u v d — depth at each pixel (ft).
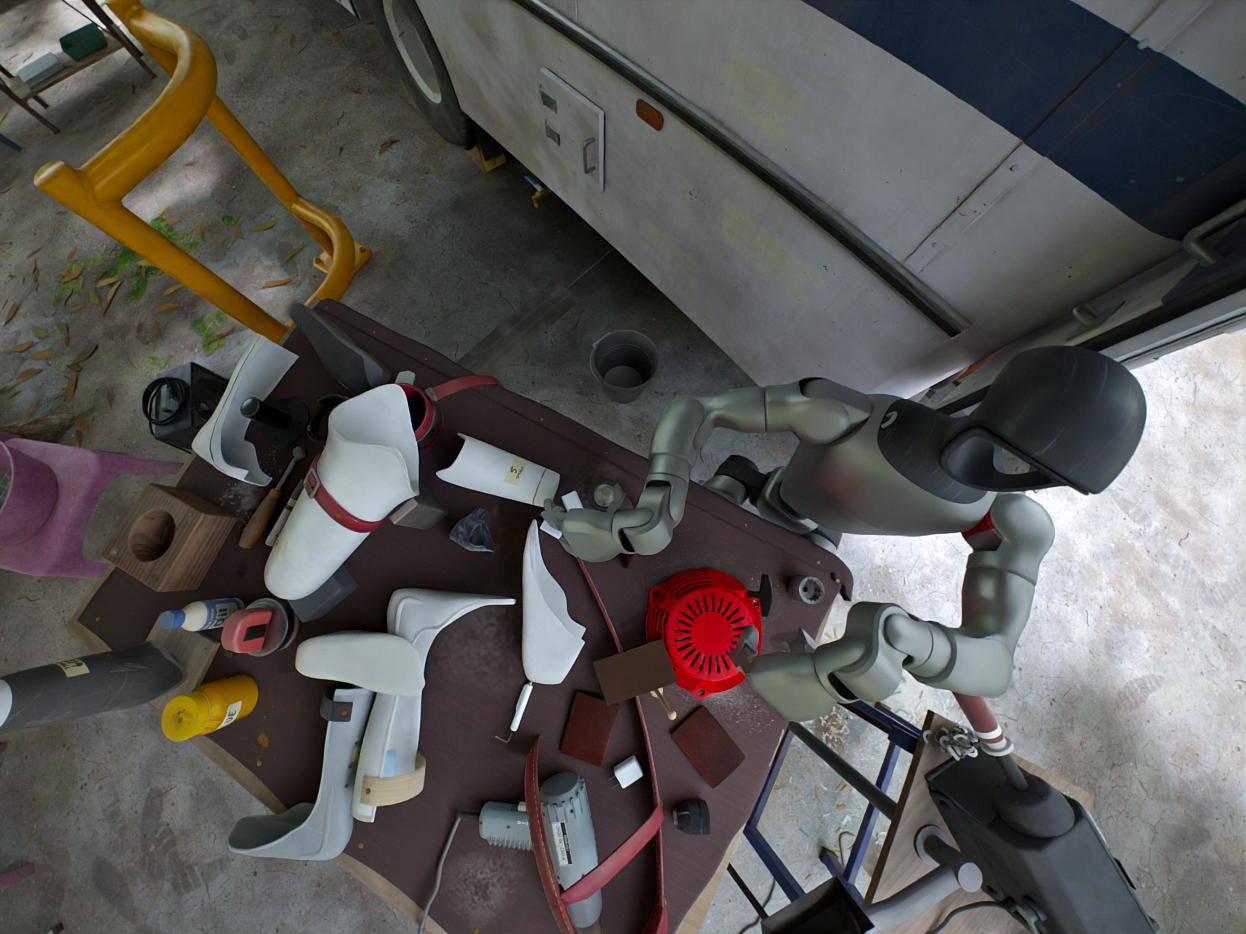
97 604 2.235
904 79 1.634
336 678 1.875
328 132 7.273
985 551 1.510
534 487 2.183
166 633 2.149
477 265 6.281
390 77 7.723
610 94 3.089
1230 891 3.767
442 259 6.332
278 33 8.348
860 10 1.591
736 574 2.246
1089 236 1.473
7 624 4.826
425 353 2.650
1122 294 1.602
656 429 1.903
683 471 1.781
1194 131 1.111
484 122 5.128
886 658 1.203
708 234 3.291
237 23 8.543
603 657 2.137
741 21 1.993
